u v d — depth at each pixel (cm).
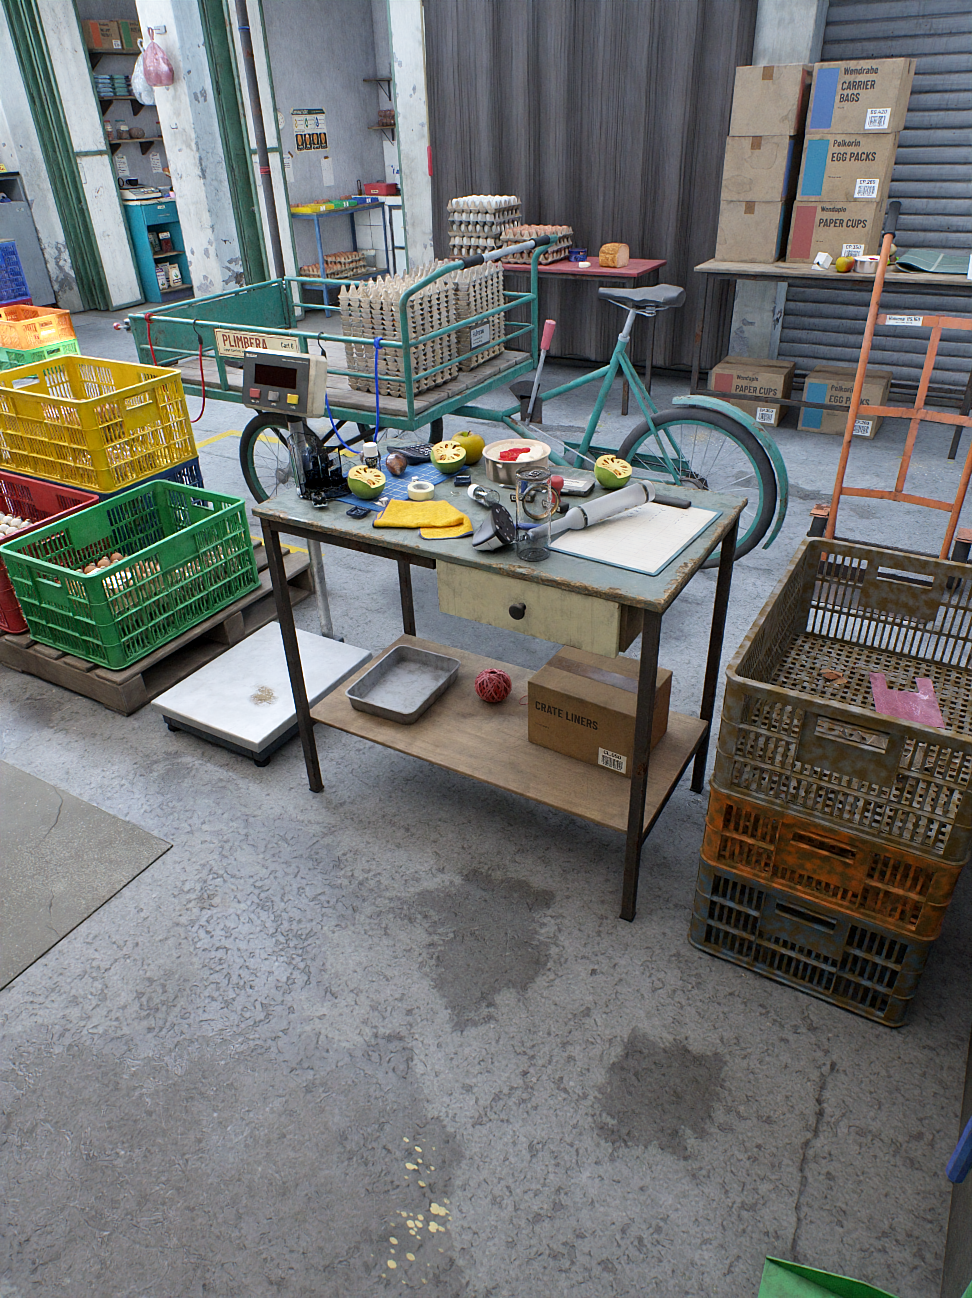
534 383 309.2
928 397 471.5
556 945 176.6
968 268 385.4
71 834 208.1
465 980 170.2
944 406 470.0
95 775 227.4
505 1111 147.7
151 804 217.0
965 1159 106.2
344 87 733.1
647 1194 135.8
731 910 182.8
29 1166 142.5
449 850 200.2
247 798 217.8
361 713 208.8
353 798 216.5
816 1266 126.7
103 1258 130.6
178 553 254.0
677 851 197.7
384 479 178.1
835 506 294.9
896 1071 151.6
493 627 285.5
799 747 140.1
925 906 141.8
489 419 327.5
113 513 284.5
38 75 689.6
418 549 159.5
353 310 299.9
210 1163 142.0
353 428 470.6
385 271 779.3
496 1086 151.6
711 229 460.4
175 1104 150.7
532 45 460.6
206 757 232.3
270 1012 165.5
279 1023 163.5
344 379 329.9
